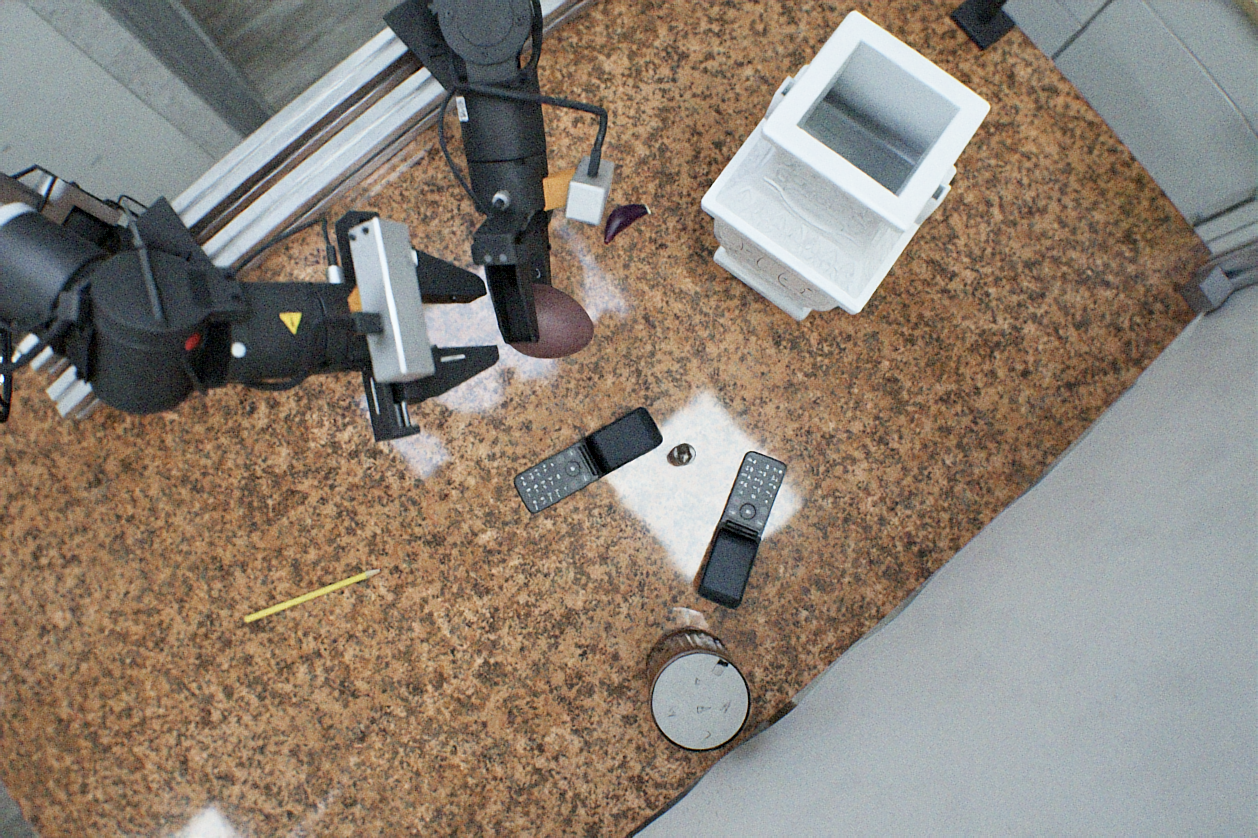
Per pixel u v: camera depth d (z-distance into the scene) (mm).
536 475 730
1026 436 741
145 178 1070
